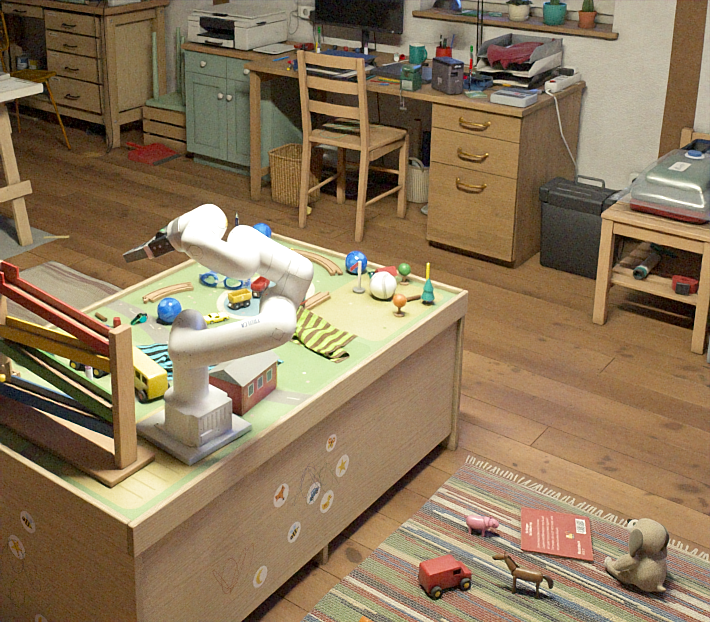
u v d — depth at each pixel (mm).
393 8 5050
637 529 2449
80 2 5991
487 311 3982
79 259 4500
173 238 2129
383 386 2663
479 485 2893
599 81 4628
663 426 3192
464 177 4377
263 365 2376
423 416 2886
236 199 5252
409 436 2838
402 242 4674
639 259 4053
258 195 5225
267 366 2378
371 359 2551
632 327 3844
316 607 2434
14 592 2286
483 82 4456
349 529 2719
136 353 2468
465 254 4526
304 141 4770
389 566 2571
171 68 6402
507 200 4267
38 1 6223
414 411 2835
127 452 2102
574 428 3183
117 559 1989
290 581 2529
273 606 2446
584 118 4713
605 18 4748
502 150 4230
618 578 2508
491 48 4521
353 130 4835
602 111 4650
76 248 4625
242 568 2284
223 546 2209
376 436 2682
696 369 3536
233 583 2266
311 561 2599
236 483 2206
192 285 2985
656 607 2429
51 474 2089
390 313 2827
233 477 2161
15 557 2248
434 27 5118
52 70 6332
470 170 4350
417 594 2474
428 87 4513
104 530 1989
